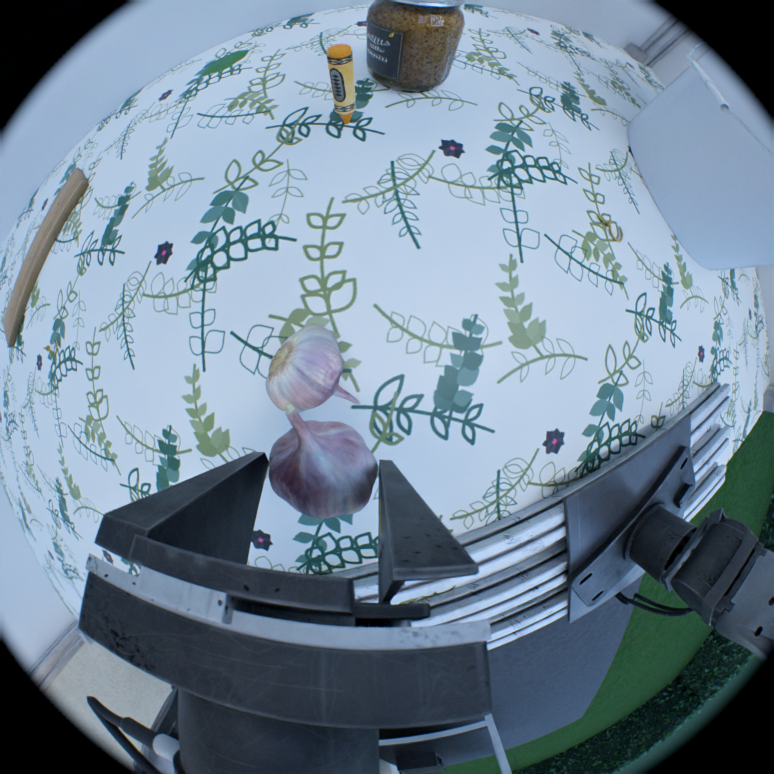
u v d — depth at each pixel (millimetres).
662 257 223
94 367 203
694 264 227
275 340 213
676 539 147
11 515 191
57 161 150
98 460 211
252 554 228
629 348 229
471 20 178
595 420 233
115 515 51
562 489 238
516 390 226
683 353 235
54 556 217
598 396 231
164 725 62
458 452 228
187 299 205
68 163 161
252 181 198
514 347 223
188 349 209
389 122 199
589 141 207
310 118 194
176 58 146
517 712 1252
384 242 210
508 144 205
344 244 209
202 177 193
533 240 216
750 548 67
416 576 54
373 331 216
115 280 196
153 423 212
